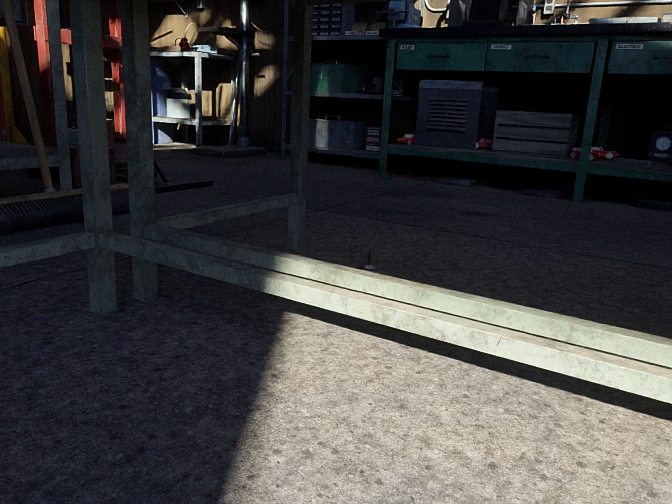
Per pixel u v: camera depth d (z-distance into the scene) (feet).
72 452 2.424
